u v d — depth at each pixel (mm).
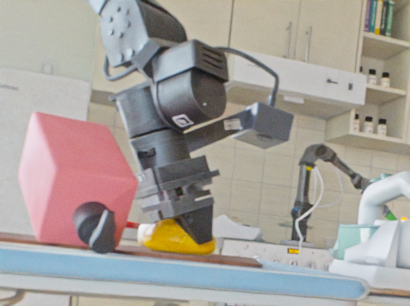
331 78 2904
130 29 678
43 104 2358
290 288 630
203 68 646
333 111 3186
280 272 632
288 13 2976
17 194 2344
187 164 681
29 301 2377
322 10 3031
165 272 587
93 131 676
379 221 822
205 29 2853
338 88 2918
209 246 703
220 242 2632
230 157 3248
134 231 2516
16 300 571
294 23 2989
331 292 645
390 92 3195
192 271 597
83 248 628
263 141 764
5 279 552
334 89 2912
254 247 2694
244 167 3275
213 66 660
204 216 669
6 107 2317
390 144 3284
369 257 754
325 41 3044
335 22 3056
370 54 3402
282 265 833
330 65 3059
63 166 585
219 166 3231
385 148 3422
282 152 3338
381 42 3192
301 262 2768
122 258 580
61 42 2964
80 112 2402
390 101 3370
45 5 2933
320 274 664
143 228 820
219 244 2631
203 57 649
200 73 654
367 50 3341
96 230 573
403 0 3249
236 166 3261
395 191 809
